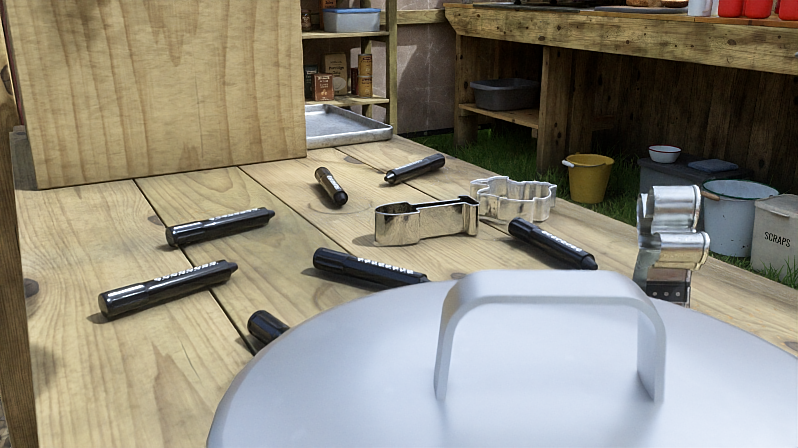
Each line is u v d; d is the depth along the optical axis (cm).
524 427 12.0
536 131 353.8
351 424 12.3
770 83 306.4
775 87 304.7
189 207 63.2
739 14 251.4
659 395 12.7
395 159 79.9
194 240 54.0
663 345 12.4
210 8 70.9
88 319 42.4
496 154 414.8
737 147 325.5
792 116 300.1
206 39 71.5
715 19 250.6
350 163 78.2
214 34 71.8
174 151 73.3
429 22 403.1
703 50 257.0
